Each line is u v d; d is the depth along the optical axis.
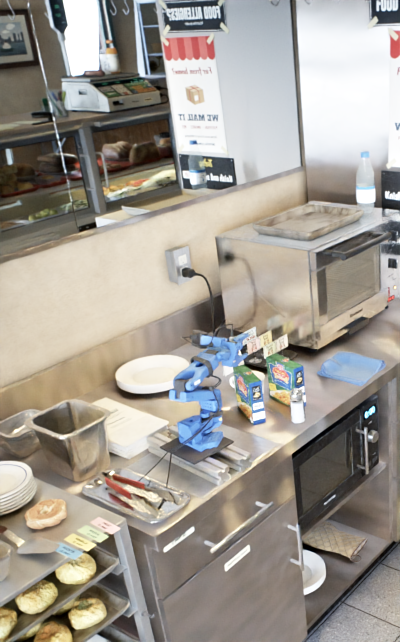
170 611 1.826
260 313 2.523
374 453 2.584
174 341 2.575
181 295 2.575
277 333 2.520
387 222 2.574
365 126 2.690
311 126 2.818
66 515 1.623
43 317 2.148
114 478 1.837
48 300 2.147
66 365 2.231
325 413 2.134
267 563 2.132
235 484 1.859
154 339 2.496
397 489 2.727
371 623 2.675
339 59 2.631
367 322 2.619
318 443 2.263
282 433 2.045
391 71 2.540
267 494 2.040
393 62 2.522
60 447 1.811
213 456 1.930
